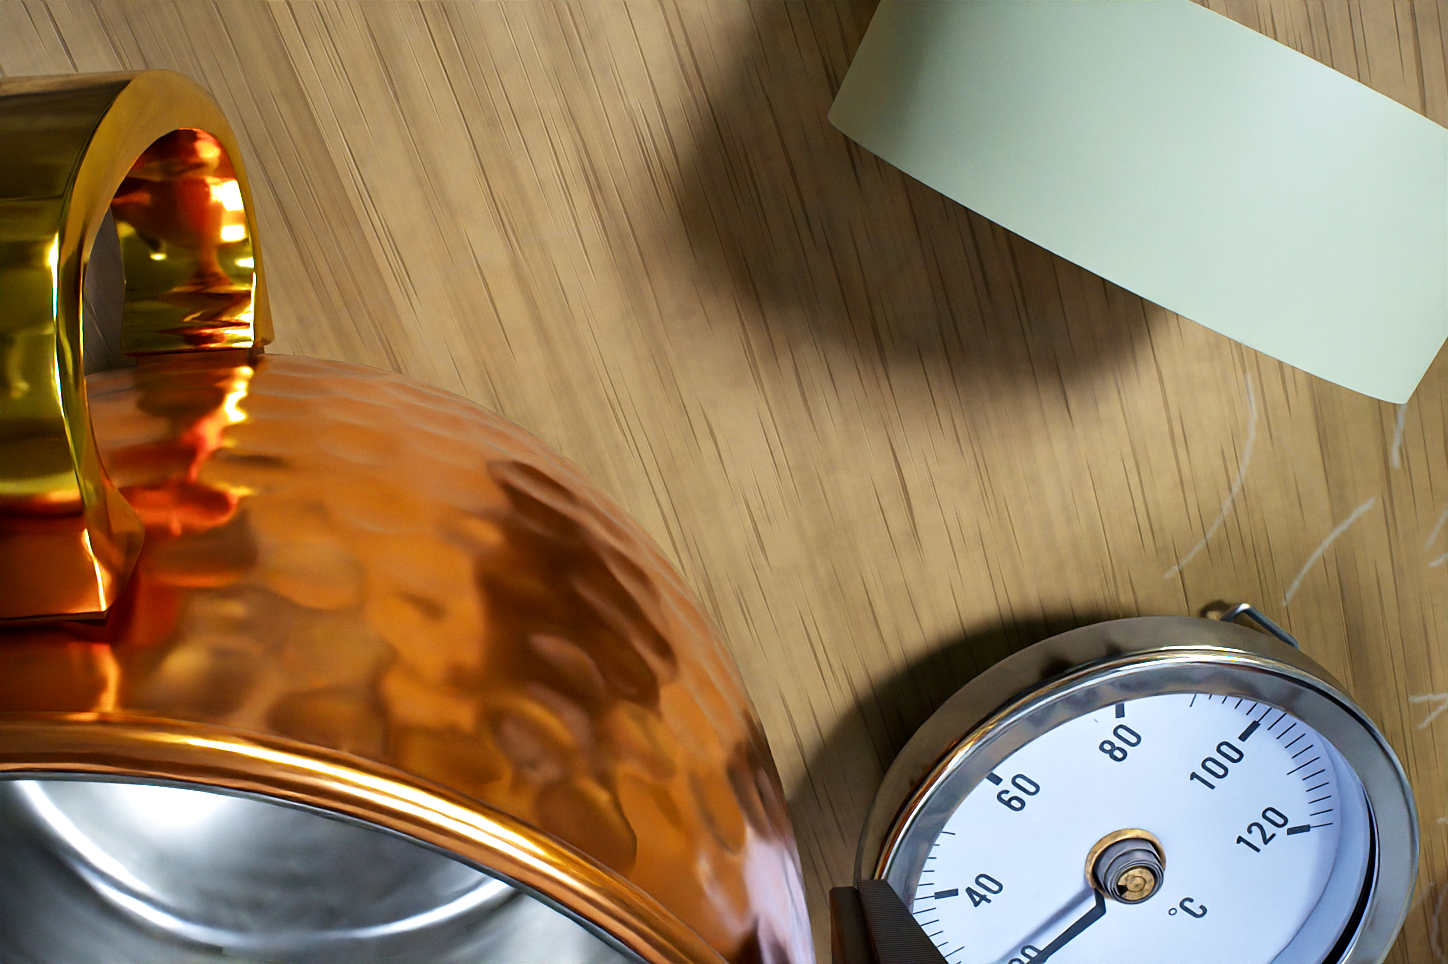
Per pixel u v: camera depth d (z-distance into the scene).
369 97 0.150
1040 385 0.170
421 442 0.118
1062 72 0.109
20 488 0.083
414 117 0.151
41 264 0.082
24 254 0.083
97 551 0.085
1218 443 0.176
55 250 0.083
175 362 0.129
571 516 0.121
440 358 0.161
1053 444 0.173
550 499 0.122
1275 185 0.106
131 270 0.132
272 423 0.113
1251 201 0.107
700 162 0.156
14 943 0.168
